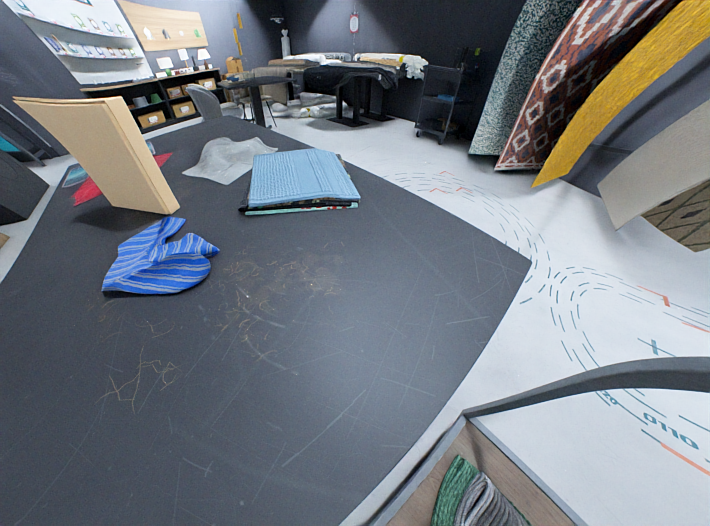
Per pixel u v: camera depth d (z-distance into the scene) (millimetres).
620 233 1583
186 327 228
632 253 1398
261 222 351
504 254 303
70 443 148
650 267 1292
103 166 310
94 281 269
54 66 2760
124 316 234
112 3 2753
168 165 537
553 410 741
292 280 272
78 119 245
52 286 262
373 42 3176
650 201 1209
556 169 1796
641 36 1358
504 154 1880
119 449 147
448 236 328
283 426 169
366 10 2895
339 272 280
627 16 1230
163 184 340
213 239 324
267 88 3860
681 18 1035
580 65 1354
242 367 202
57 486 133
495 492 412
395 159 2352
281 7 3970
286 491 138
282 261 293
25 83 2721
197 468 144
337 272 280
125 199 368
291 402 182
